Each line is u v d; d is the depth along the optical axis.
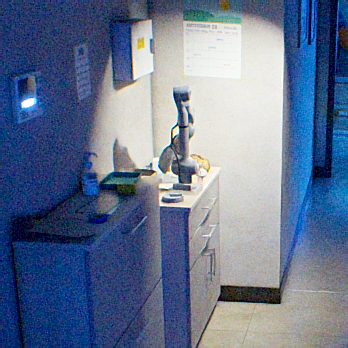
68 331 2.570
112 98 3.430
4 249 2.441
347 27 7.797
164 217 3.422
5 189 2.427
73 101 2.964
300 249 5.330
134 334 3.044
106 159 3.391
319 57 6.902
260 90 4.037
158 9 3.921
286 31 4.068
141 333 3.013
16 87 2.416
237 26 3.932
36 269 2.499
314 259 5.155
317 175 7.257
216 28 3.940
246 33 3.943
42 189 2.714
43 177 2.717
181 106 3.462
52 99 2.761
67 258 2.482
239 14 3.912
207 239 3.892
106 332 2.689
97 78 3.221
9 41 2.401
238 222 4.287
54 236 2.472
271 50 3.967
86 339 2.577
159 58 4.003
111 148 3.452
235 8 3.903
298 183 5.490
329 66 6.913
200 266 3.747
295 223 5.402
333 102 7.026
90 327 2.564
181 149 3.551
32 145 2.611
